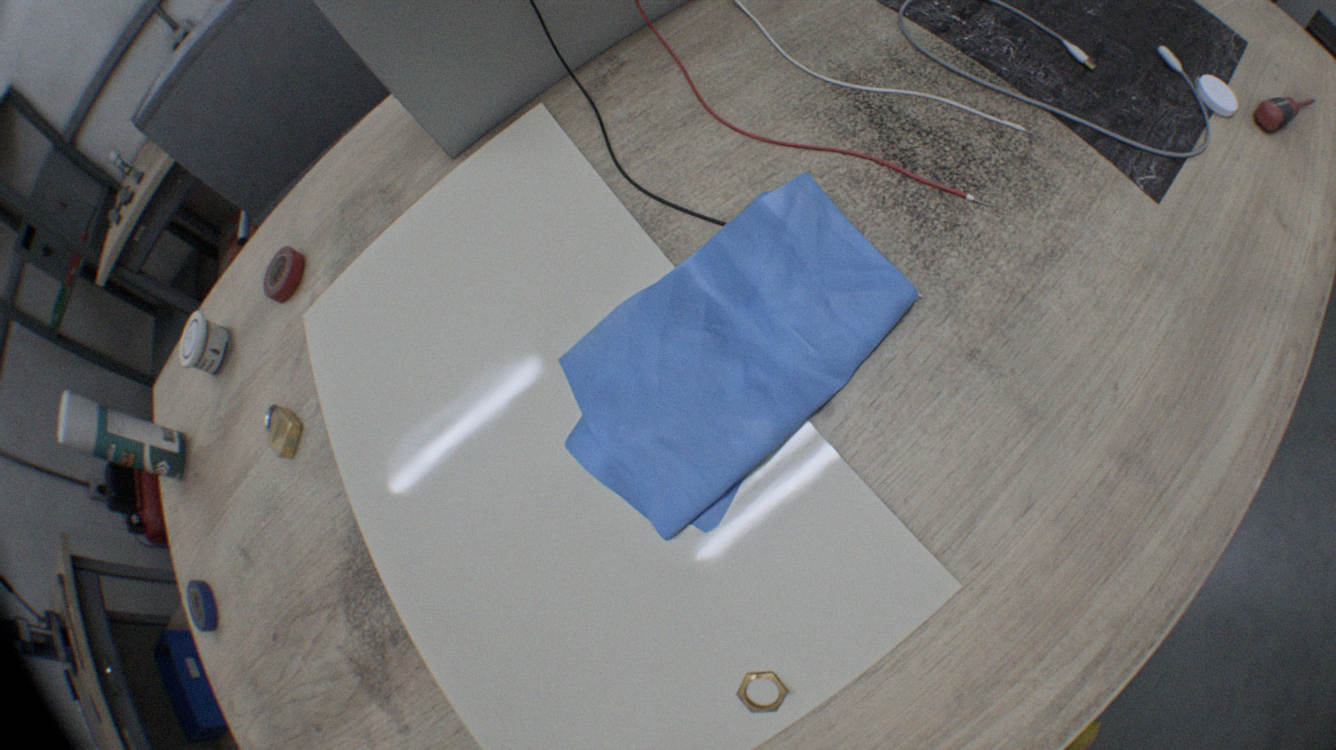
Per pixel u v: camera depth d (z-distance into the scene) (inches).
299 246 15.38
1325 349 39.74
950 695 8.25
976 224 12.94
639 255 13.31
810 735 8.15
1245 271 11.51
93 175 24.77
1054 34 15.69
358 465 11.29
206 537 10.04
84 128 20.50
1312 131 13.60
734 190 14.02
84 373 28.95
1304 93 14.57
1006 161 13.72
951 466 10.50
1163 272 11.83
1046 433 10.53
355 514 10.65
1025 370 11.21
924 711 8.16
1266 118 13.14
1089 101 14.52
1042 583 9.09
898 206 13.36
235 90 17.39
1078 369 11.06
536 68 15.79
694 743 8.11
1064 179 13.33
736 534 10.21
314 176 17.10
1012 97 14.76
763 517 10.33
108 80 21.88
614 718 8.41
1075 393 10.83
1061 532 9.52
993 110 14.57
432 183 15.56
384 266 14.16
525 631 9.36
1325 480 33.28
